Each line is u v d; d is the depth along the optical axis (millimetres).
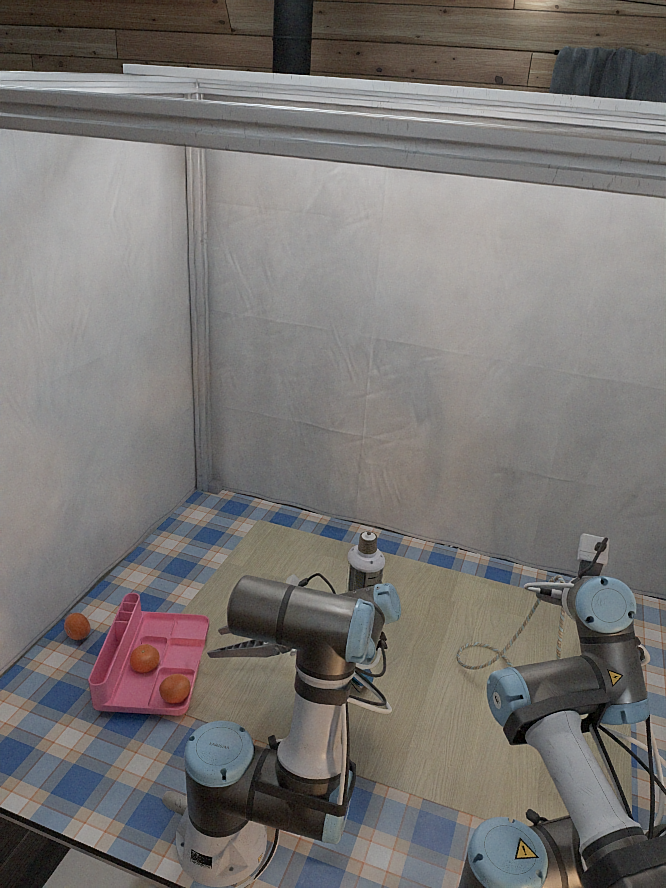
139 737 1157
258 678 1284
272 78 1134
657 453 1420
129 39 3609
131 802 1054
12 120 538
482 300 1413
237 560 1586
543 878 788
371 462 1665
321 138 473
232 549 1623
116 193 1280
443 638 1405
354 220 1428
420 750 1167
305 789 861
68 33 3700
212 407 1751
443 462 1595
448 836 1037
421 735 1194
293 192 1448
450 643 1394
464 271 1399
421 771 1131
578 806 677
